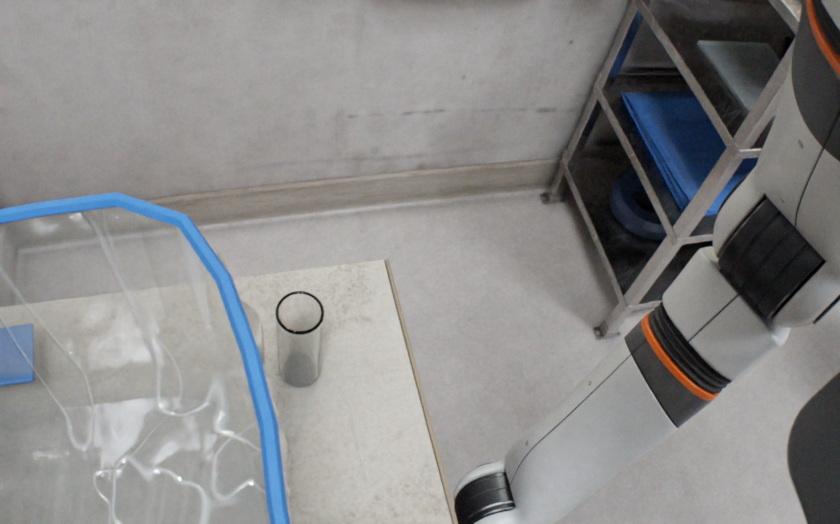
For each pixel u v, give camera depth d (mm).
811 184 284
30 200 1313
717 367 423
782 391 1510
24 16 960
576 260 1629
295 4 1110
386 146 1470
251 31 1133
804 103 253
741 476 1378
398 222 1613
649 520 1302
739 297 417
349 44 1214
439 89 1364
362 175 1530
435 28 1229
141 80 1152
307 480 381
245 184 1459
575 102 1490
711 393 445
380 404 413
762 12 1274
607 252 1476
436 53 1281
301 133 1375
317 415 404
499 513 515
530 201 1706
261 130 1339
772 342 408
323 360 423
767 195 371
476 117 1460
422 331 1468
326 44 1201
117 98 1169
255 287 444
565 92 1455
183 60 1144
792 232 369
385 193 1601
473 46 1287
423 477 392
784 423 1463
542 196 1714
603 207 1544
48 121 1160
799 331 1615
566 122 1541
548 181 1714
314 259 1526
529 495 500
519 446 524
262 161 1414
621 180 1533
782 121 289
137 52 1099
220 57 1162
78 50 1055
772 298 384
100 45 1062
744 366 421
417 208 1643
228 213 1521
